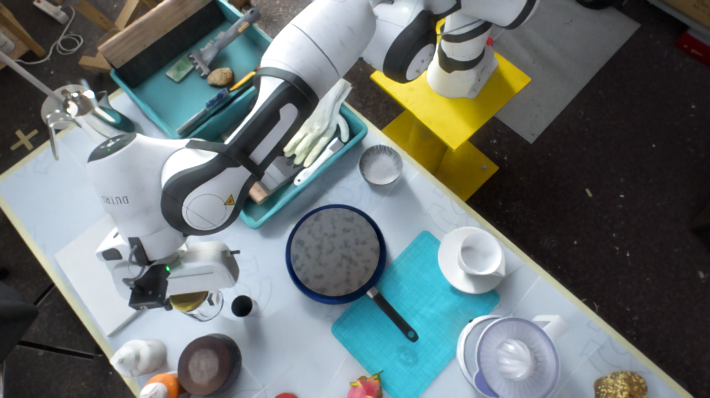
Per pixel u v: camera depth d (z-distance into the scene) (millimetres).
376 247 850
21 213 927
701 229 1495
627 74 1884
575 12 2017
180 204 469
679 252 1586
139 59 1009
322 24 530
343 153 902
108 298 835
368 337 814
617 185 1690
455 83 1053
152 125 1003
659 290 1536
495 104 1090
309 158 938
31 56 1991
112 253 575
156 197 540
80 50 1998
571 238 1614
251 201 924
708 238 1494
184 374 735
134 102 1028
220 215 495
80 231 909
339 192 930
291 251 855
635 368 788
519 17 762
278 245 889
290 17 2043
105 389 1453
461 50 940
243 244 891
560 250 1598
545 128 1789
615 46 1939
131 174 507
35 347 1379
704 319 1496
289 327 828
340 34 536
